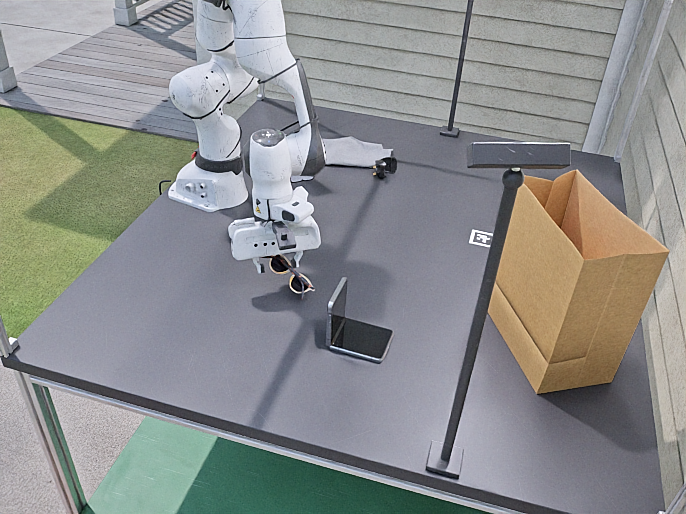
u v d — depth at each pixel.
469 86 3.144
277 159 1.332
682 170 1.694
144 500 1.689
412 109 3.290
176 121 4.041
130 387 1.254
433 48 3.082
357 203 1.840
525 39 2.938
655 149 2.031
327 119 2.279
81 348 1.330
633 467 1.162
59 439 1.495
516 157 0.773
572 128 3.114
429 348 1.384
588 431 1.224
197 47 3.422
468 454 1.169
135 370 1.290
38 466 2.027
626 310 1.203
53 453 1.492
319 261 1.611
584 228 1.357
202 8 1.462
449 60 3.100
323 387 1.281
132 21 5.513
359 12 3.085
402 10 3.026
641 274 1.151
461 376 1.015
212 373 1.295
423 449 1.173
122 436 2.139
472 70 3.092
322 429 1.198
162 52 5.013
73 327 1.378
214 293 1.492
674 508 1.007
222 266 1.575
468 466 1.148
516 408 1.262
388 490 1.753
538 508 1.096
